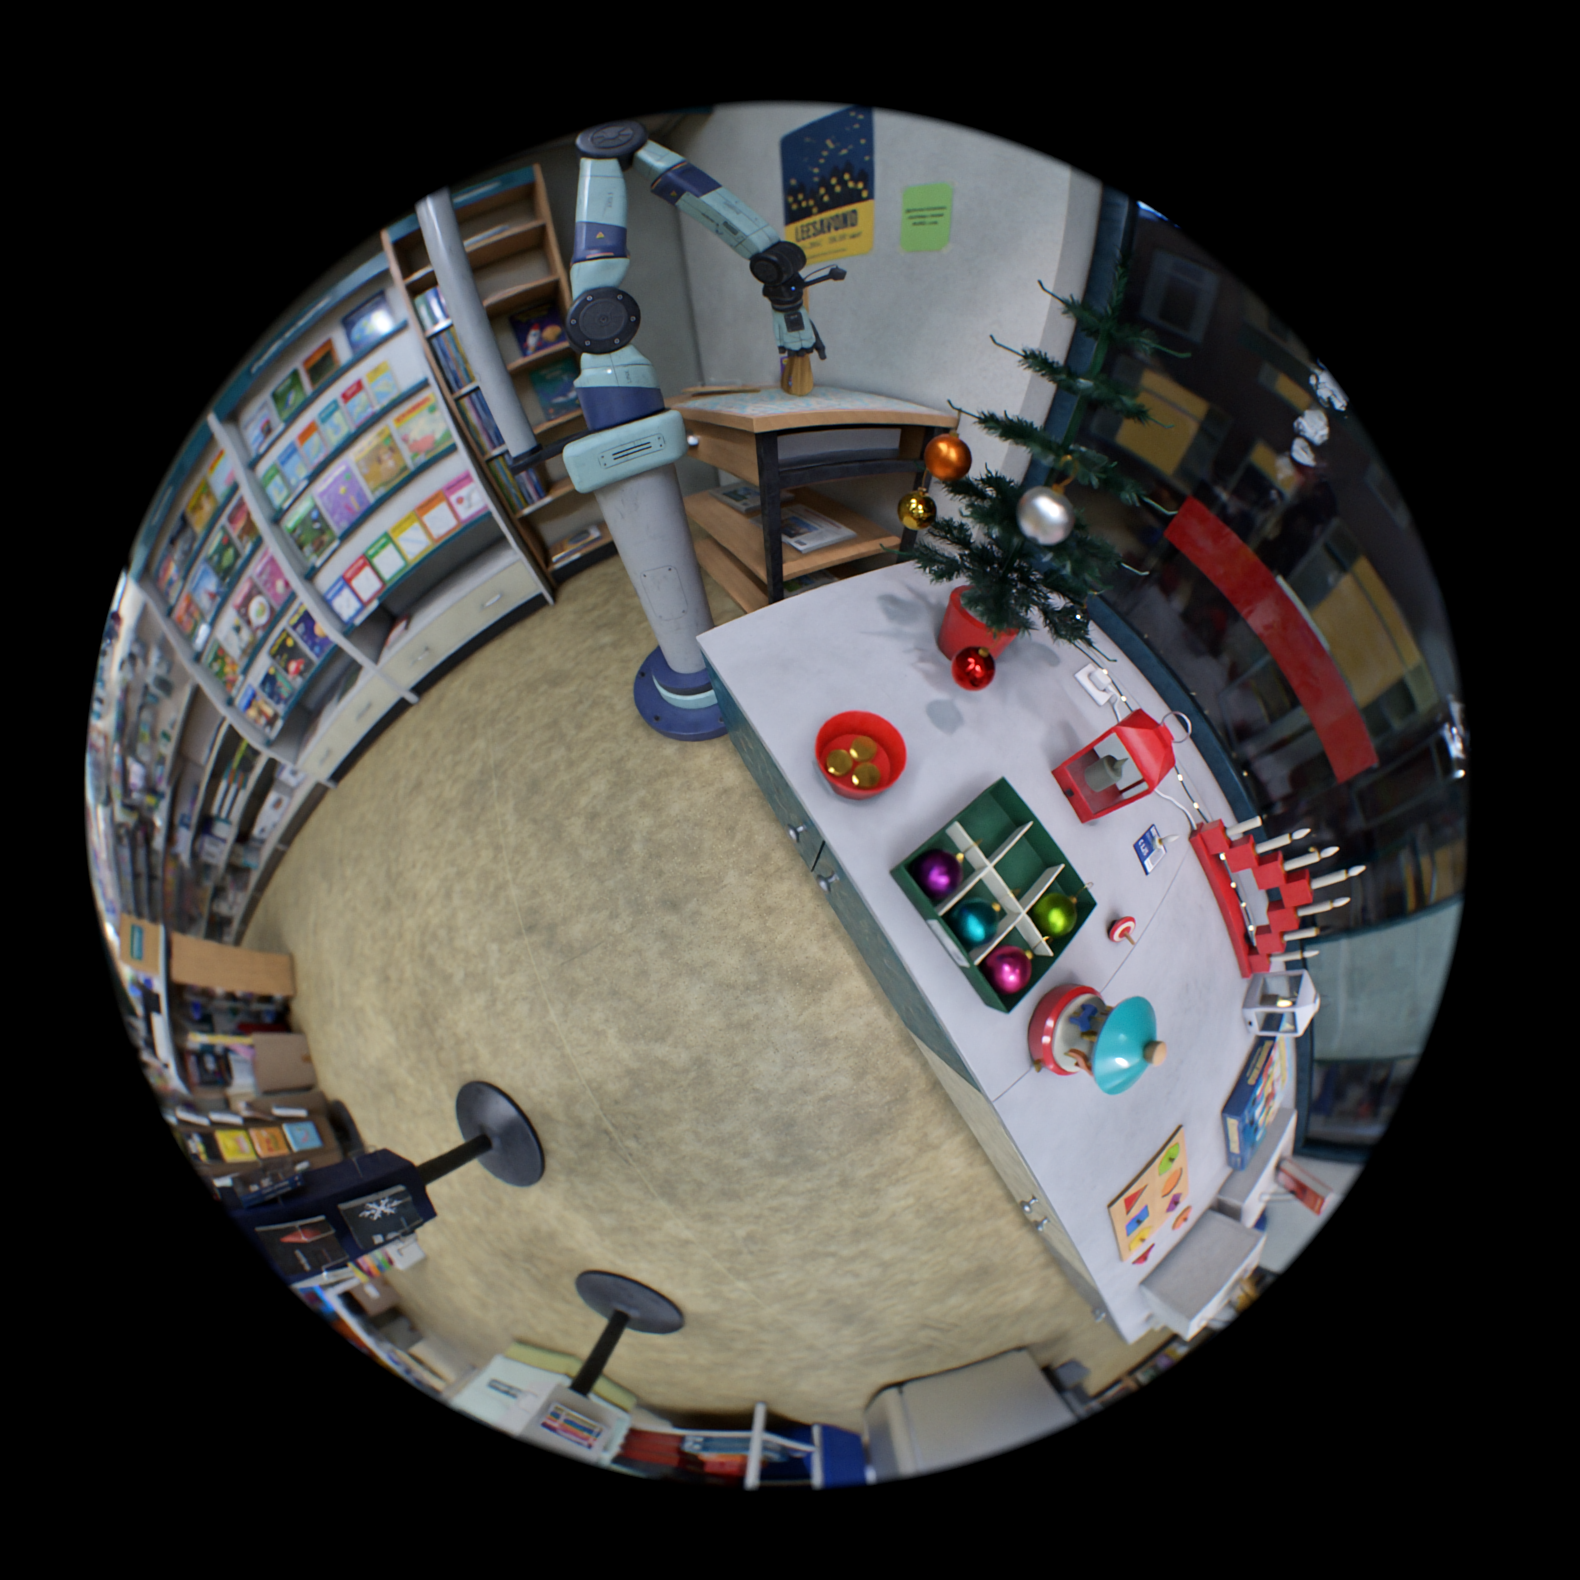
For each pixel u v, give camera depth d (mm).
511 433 261
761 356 661
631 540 527
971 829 410
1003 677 508
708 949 784
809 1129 602
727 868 858
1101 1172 188
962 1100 442
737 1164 565
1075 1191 185
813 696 501
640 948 787
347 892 835
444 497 683
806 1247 438
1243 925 272
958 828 381
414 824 948
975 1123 430
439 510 707
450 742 1083
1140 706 485
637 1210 486
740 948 783
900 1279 346
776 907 817
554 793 962
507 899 838
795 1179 543
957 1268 335
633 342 660
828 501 941
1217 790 401
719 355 775
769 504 541
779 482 507
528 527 1194
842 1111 617
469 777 1008
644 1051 687
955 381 367
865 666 520
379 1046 593
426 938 782
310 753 818
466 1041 660
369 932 773
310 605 476
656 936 798
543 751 1024
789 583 1033
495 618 1216
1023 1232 357
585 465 339
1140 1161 171
